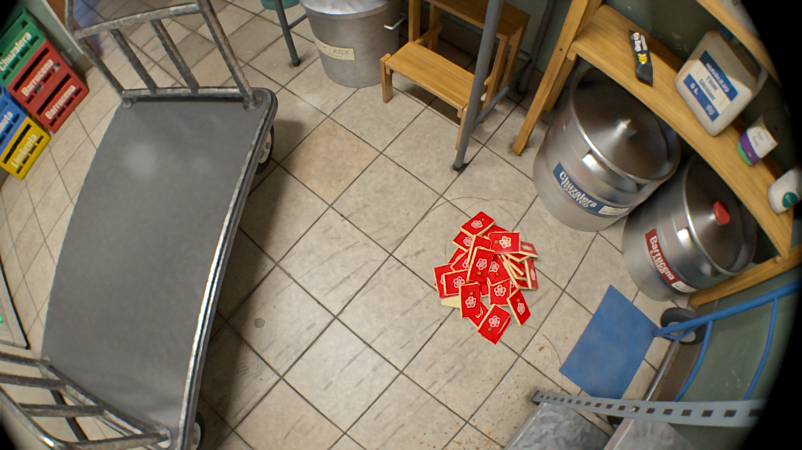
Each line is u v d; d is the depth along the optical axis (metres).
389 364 1.089
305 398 1.063
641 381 0.999
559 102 1.326
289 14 1.615
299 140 1.357
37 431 0.390
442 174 1.284
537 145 1.308
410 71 1.156
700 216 0.814
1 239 1.319
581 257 1.162
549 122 1.340
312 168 1.315
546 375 1.045
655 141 0.902
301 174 1.310
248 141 1.024
